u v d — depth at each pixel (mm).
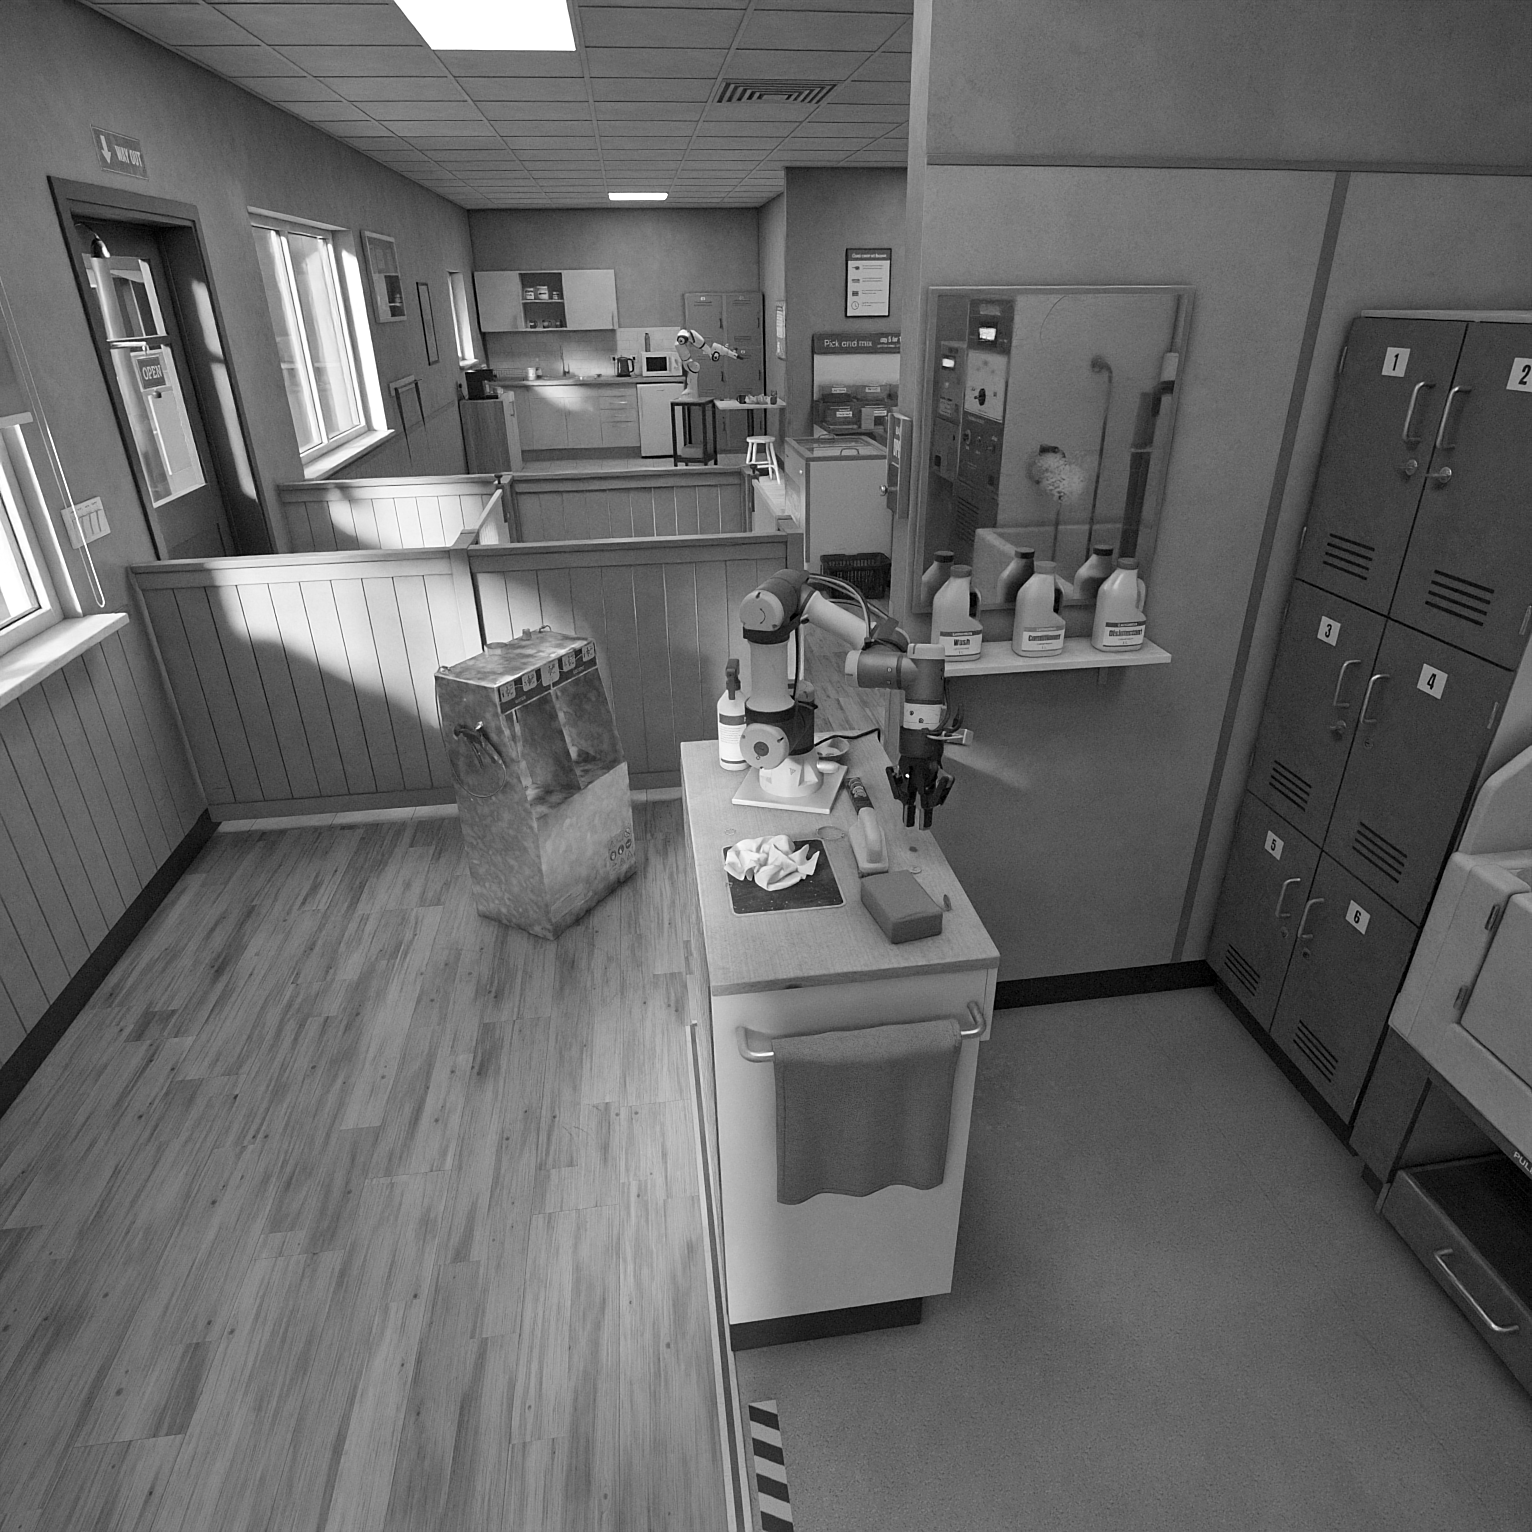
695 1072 2450
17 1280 1934
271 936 2994
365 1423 1685
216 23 3339
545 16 3318
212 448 4095
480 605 3344
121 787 2980
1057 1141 2239
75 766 2748
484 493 4591
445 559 3250
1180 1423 1670
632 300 11294
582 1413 1700
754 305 11096
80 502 2873
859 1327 1820
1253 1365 1759
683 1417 1693
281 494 4462
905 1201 1661
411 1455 1638
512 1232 2036
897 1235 1699
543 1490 1588
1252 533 2125
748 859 1650
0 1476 1602
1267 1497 1561
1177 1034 2555
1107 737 2309
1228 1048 2505
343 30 3480
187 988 2770
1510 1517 1523
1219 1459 1616
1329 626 2069
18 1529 1530
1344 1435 1645
